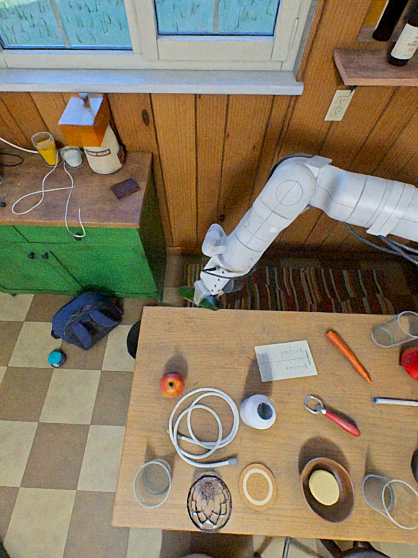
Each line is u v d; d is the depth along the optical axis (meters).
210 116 1.102
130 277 1.519
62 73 1.023
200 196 1.504
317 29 0.849
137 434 0.667
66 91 1.010
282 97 1.025
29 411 1.522
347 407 0.691
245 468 0.627
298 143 1.192
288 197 0.372
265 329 0.794
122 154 1.165
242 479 0.617
